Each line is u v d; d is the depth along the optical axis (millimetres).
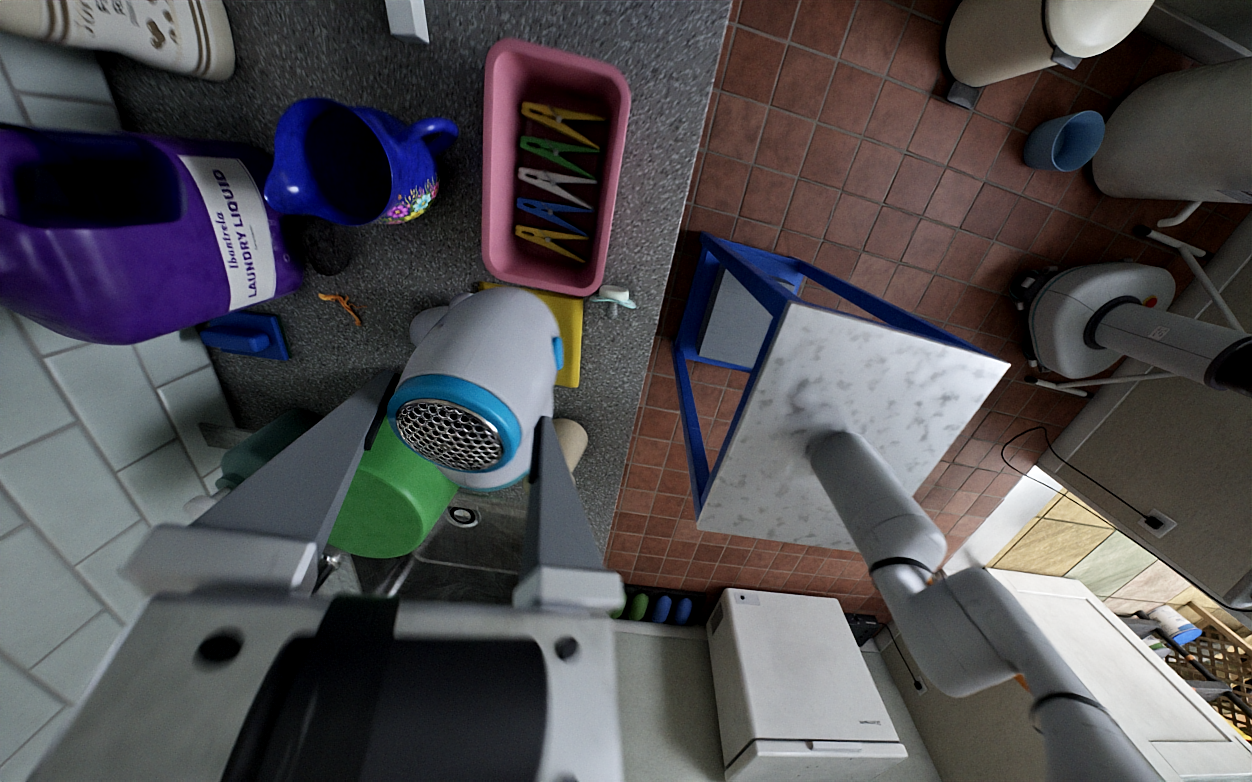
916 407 556
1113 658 1903
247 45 343
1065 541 2203
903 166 1180
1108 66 1044
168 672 61
